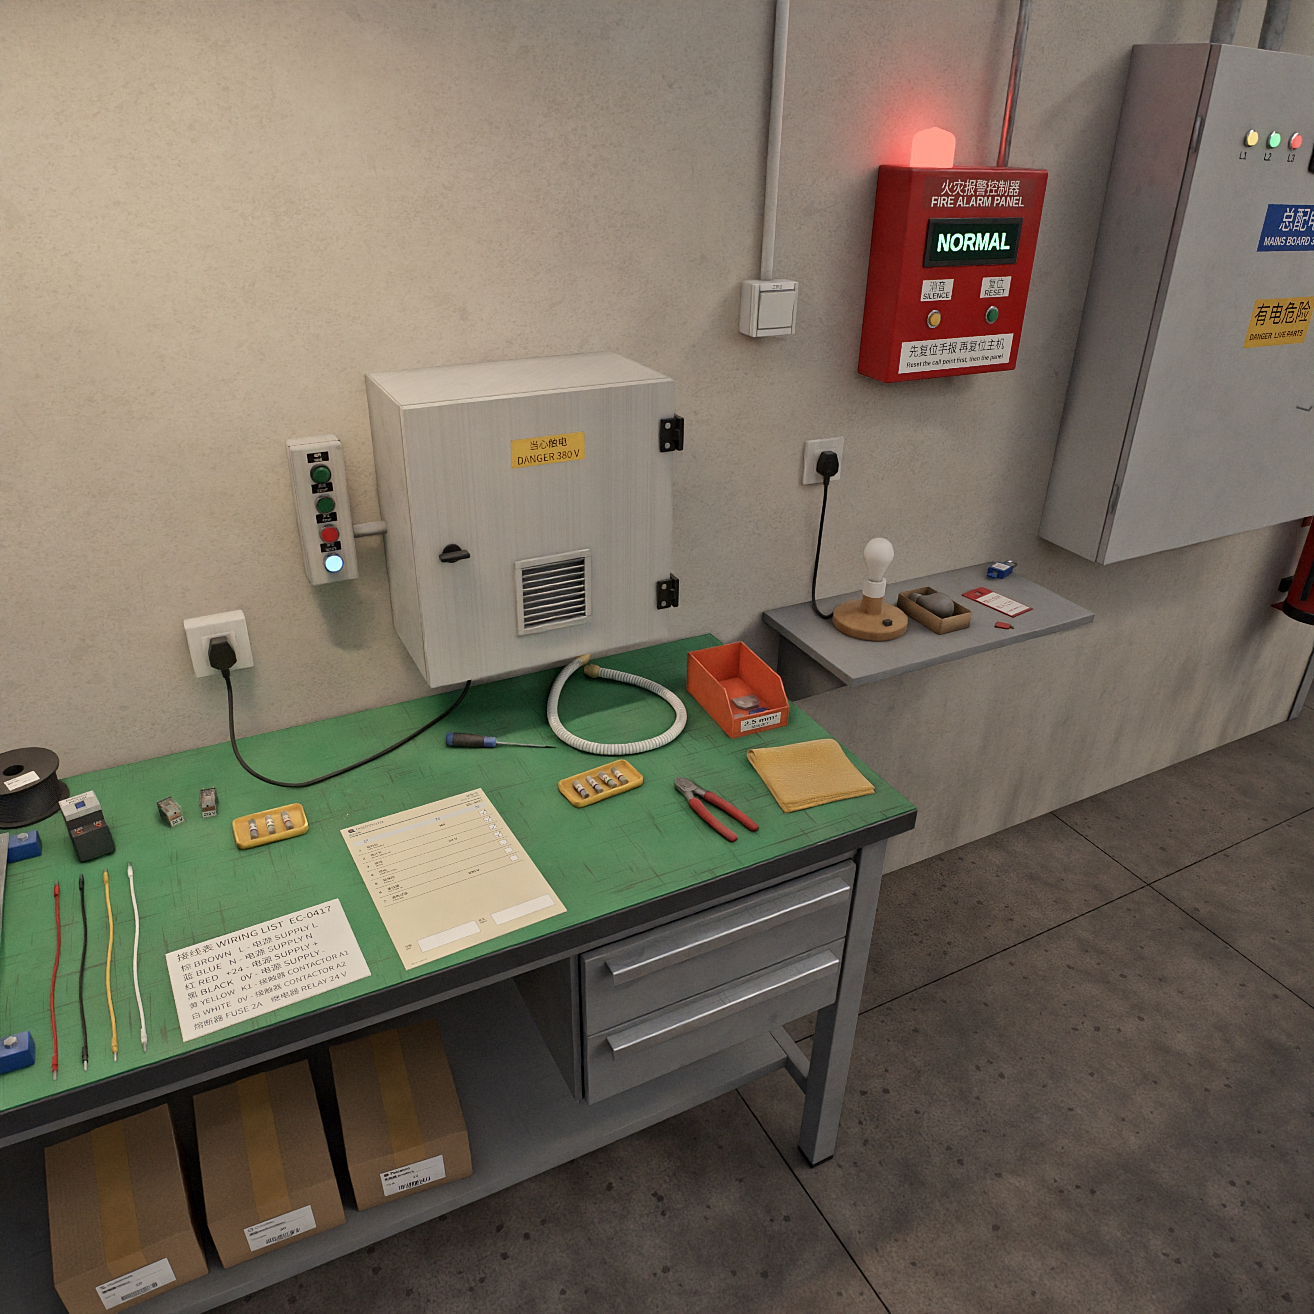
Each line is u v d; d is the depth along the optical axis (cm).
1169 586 264.6
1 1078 101.8
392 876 131.4
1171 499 216.6
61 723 147.0
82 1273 136.4
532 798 147.2
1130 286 194.5
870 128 165.4
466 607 145.5
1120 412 203.0
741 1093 201.5
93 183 120.0
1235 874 262.7
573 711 168.5
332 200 133.4
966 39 166.1
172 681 152.2
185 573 146.1
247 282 133.0
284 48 123.0
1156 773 303.6
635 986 138.7
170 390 134.5
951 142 164.6
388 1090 165.6
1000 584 215.4
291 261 134.4
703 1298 165.2
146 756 155.5
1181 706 295.0
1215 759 310.8
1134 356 197.2
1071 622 201.0
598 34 139.4
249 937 120.9
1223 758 311.4
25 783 137.2
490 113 137.7
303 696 163.5
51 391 127.8
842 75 158.9
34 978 114.0
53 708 145.5
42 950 117.9
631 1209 179.1
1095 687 268.9
